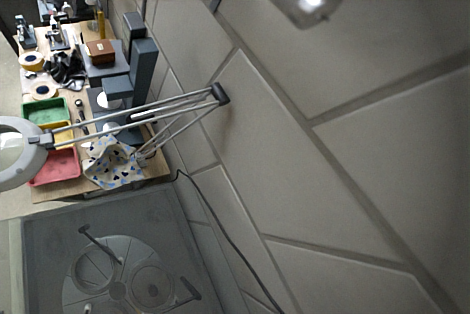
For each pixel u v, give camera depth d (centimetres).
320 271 26.1
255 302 43.0
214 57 35.5
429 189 15.3
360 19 16.6
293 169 26.0
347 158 19.9
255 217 35.8
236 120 34.1
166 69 57.0
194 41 40.1
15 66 212.0
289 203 28.0
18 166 32.8
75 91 87.0
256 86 28.3
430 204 15.4
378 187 18.2
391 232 18.2
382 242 18.9
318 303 27.6
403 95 15.3
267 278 36.9
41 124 74.1
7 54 219.6
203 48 37.9
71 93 86.5
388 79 15.9
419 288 17.3
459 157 13.6
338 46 18.4
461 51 12.6
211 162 46.0
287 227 29.4
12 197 152.1
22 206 149.3
